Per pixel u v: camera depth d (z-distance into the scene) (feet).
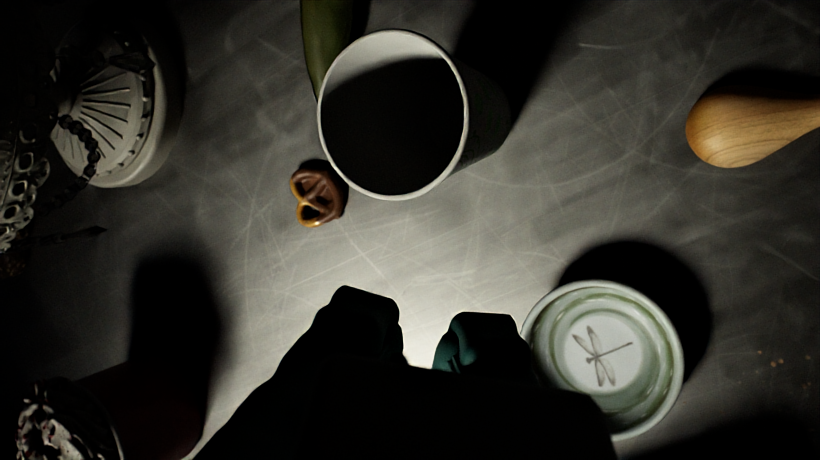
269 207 1.618
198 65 1.653
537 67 1.357
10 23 1.128
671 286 1.309
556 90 1.349
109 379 1.615
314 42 1.420
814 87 1.180
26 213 1.248
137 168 1.677
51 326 1.957
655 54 1.274
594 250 1.355
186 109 1.680
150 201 1.754
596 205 1.345
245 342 1.689
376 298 0.493
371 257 1.534
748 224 1.246
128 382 1.631
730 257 1.264
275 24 1.561
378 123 1.275
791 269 1.226
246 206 1.642
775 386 1.256
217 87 1.638
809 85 1.182
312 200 1.548
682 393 1.321
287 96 1.569
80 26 1.705
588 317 1.344
